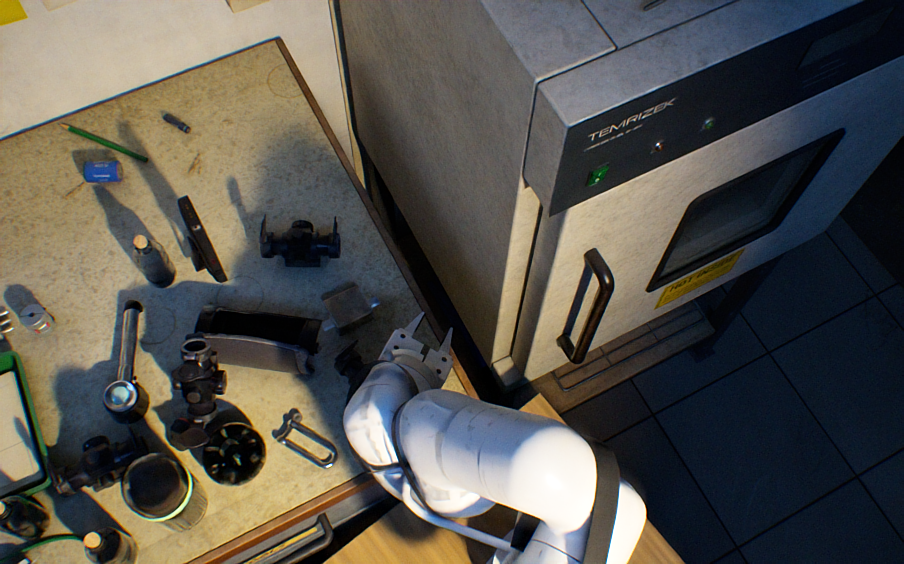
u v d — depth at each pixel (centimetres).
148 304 114.2
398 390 85.6
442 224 128.7
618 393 203.4
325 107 156.4
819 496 194.3
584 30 77.6
